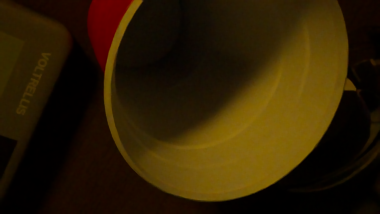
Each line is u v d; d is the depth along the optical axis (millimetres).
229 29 207
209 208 293
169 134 181
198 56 228
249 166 166
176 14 243
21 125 214
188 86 219
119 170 262
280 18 171
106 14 174
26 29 202
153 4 237
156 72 240
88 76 238
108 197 265
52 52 209
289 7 162
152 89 221
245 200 302
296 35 167
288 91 174
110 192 265
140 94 214
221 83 206
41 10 220
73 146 248
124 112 161
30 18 201
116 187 265
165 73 236
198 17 230
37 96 213
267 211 311
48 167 247
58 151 246
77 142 248
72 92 238
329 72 160
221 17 211
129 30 237
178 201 283
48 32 205
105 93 128
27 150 240
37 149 241
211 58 220
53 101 236
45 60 209
